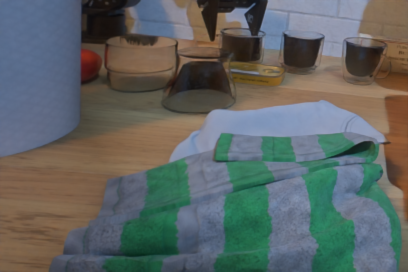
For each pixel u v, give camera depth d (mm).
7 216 223
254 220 220
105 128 348
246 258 191
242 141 304
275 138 324
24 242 206
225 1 639
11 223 218
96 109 386
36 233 213
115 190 250
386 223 230
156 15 767
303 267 198
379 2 785
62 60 306
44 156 290
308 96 517
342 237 212
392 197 298
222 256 190
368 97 549
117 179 261
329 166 275
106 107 394
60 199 244
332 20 790
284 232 221
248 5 688
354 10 787
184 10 767
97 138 328
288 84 560
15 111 280
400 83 653
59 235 214
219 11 665
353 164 291
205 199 226
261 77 530
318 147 319
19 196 242
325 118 434
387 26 800
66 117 323
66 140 318
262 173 255
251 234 217
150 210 213
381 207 242
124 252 194
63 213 232
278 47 798
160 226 202
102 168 284
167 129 363
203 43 759
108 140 327
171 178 260
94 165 287
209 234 210
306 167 269
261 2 675
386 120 466
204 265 186
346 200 262
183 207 218
